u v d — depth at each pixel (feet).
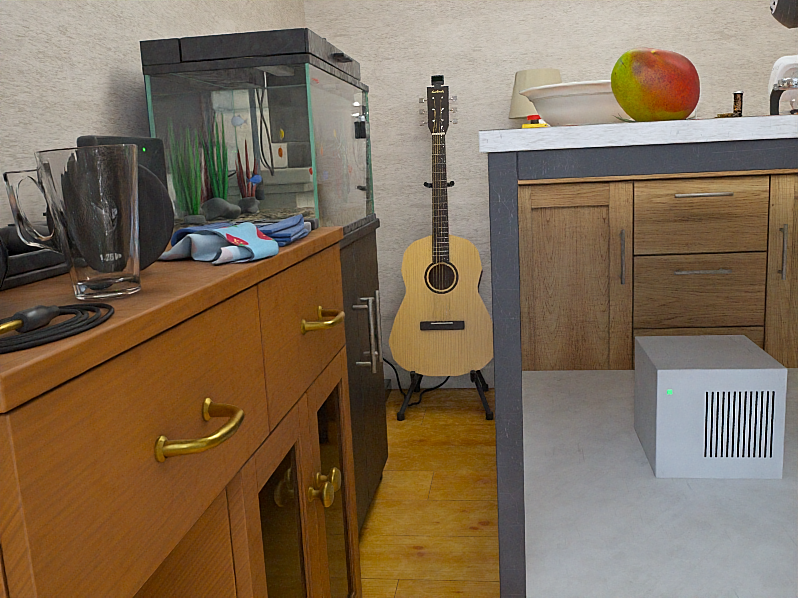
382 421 6.593
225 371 2.406
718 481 4.727
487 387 9.320
